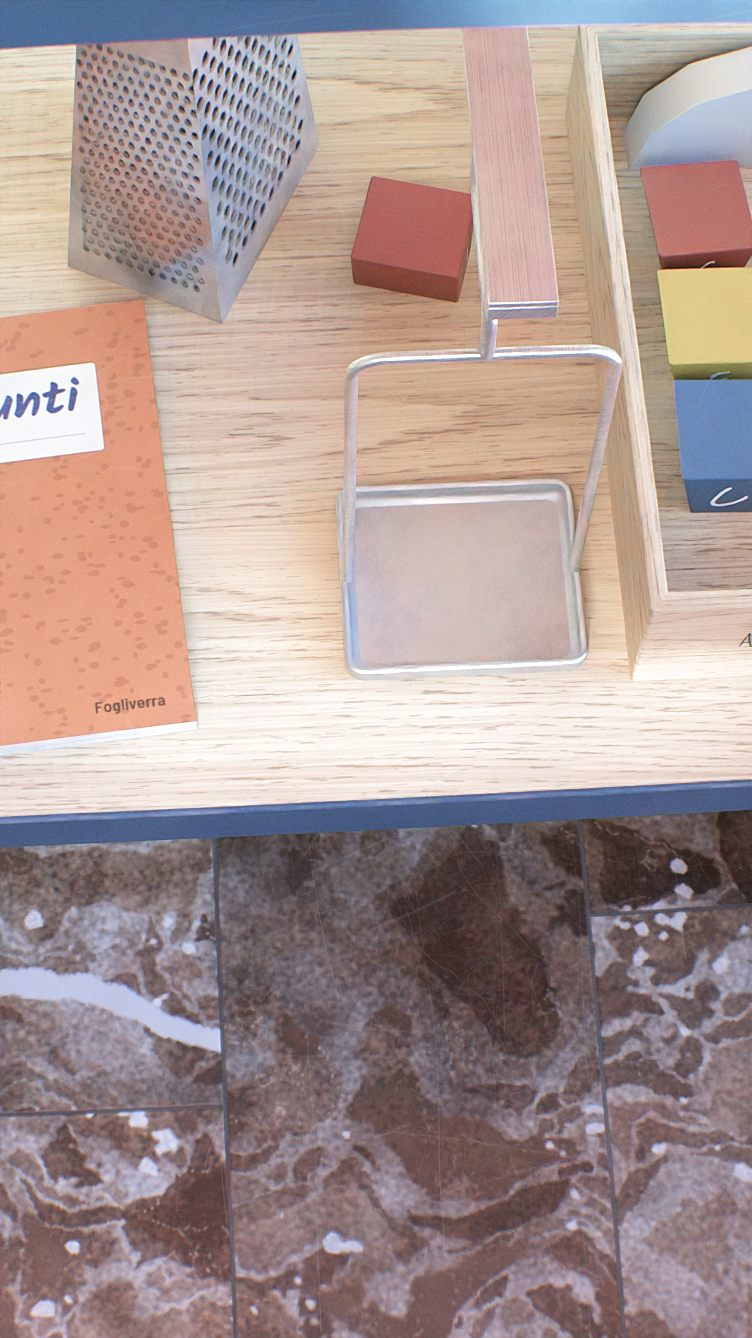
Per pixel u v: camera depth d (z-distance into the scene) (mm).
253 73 1058
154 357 1133
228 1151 1292
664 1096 1306
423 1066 1311
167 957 1333
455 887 1351
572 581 1086
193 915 1342
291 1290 1263
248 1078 1307
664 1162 1292
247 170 1096
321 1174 1288
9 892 1345
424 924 1342
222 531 1099
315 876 1352
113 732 1049
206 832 1071
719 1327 1258
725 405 1080
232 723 1063
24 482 1094
